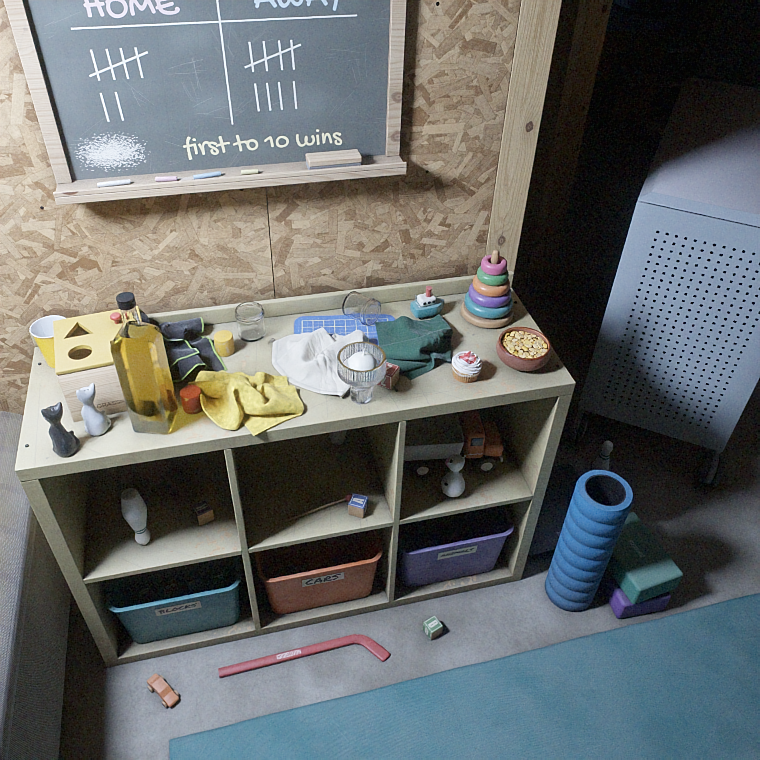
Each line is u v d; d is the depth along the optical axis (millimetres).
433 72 1471
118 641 1876
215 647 1908
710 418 2276
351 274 1747
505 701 1818
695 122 2324
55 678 1643
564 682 1859
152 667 1862
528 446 1804
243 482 1826
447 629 1966
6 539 1467
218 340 1580
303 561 2070
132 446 1399
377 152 1548
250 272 1673
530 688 1845
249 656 1892
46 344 1512
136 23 1274
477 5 1405
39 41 1255
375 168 1497
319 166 1478
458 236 1751
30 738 1423
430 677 1859
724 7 4197
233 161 1483
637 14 6595
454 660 1900
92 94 1332
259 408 1435
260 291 1714
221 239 1599
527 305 3116
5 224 1457
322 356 1561
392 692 1827
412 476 1857
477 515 2179
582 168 4148
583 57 2642
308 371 1551
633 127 4509
